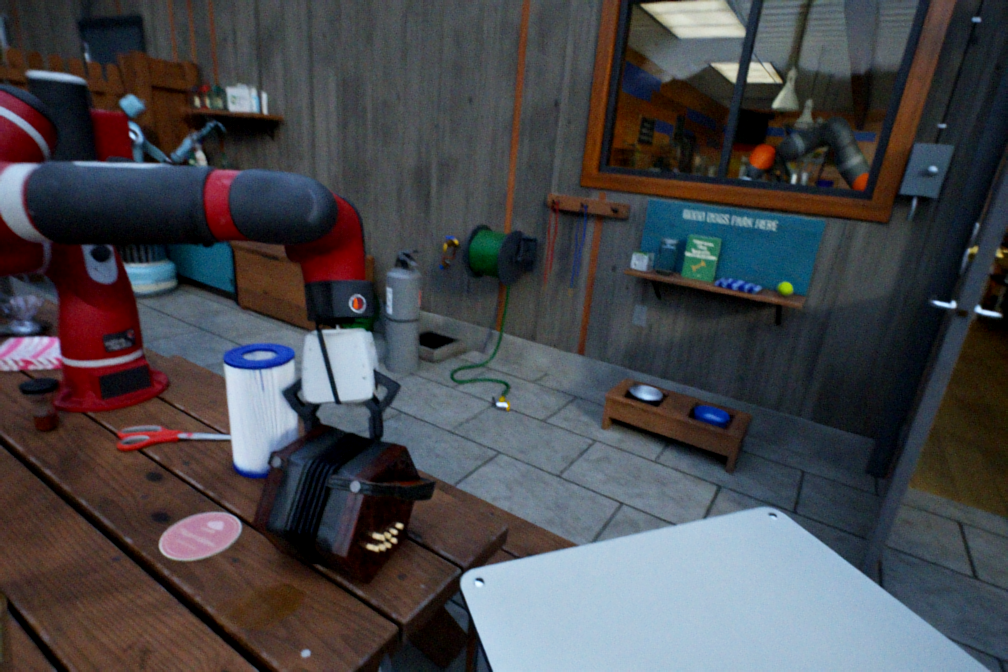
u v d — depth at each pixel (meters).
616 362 3.178
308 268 0.726
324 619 0.642
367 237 4.020
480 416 2.794
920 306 2.341
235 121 4.537
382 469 0.677
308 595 0.674
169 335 3.467
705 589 0.573
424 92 3.455
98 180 0.576
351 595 0.681
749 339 2.743
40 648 0.605
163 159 4.325
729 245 2.650
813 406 2.663
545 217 3.204
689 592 0.567
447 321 3.793
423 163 3.591
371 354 0.772
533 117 3.096
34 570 0.671
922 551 2.068
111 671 0.558
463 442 2.528
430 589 0.701
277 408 0.871
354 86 3.754
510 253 3.078
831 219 2.441
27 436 0.946
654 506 2.185
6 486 0.816
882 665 0.502
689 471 2.467
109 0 5.117
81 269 1.009
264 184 0.598
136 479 0.860
